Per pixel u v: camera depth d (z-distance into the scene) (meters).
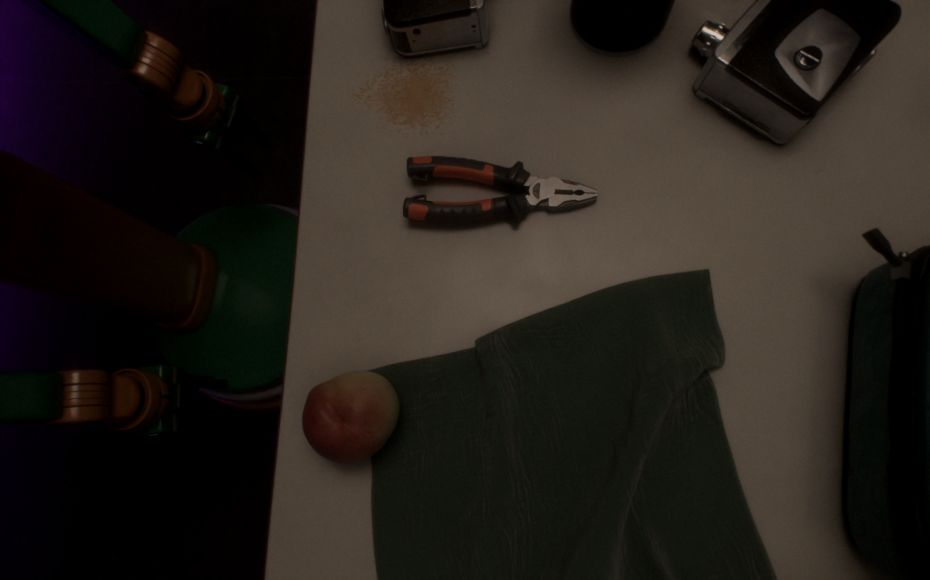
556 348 0.502
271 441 1.085
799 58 0.467
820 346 0.479
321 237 0.550
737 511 0.460
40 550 1.095
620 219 0.519
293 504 0.503
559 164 0.536
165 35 1.294
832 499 0.455
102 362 1.156
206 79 0.672
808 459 0.463
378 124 0.567
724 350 0.475
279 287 0.950
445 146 0.554
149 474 1.100
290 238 0.966
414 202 0.515
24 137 1.281
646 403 0.454
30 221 0.608
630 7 0.484
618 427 0.475
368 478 0.500
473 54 0.569
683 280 0.501
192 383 0.704
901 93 0.513
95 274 0.706
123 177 1.235
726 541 0.457
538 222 0.528
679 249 0.508
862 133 0.509
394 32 0.541
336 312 0.533
